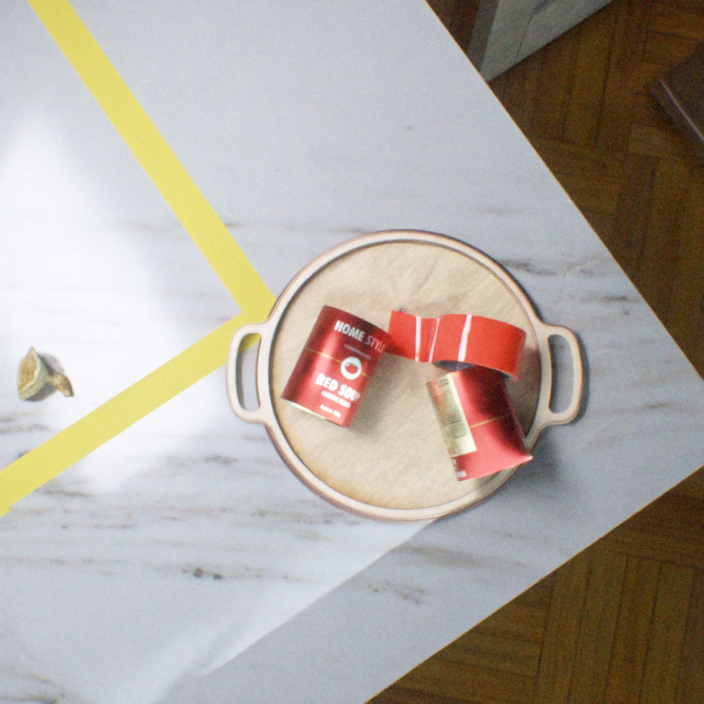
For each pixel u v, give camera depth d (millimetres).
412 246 1183
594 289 1181
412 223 1191
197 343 1176
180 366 1173
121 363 1174
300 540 1151
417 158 1200
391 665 1136
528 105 2091
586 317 1178
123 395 1170
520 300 1162
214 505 1156
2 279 1186
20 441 1165
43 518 1155
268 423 1148
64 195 1197
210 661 1137
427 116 1205
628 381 1169
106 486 1159
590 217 2064
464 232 1189
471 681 1965
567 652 1970
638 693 1961
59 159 1202
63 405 1169
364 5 1221
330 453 1157
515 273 1184
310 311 1175
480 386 1075
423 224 1191
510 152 1200
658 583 1983
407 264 1181
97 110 1208
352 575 1147
